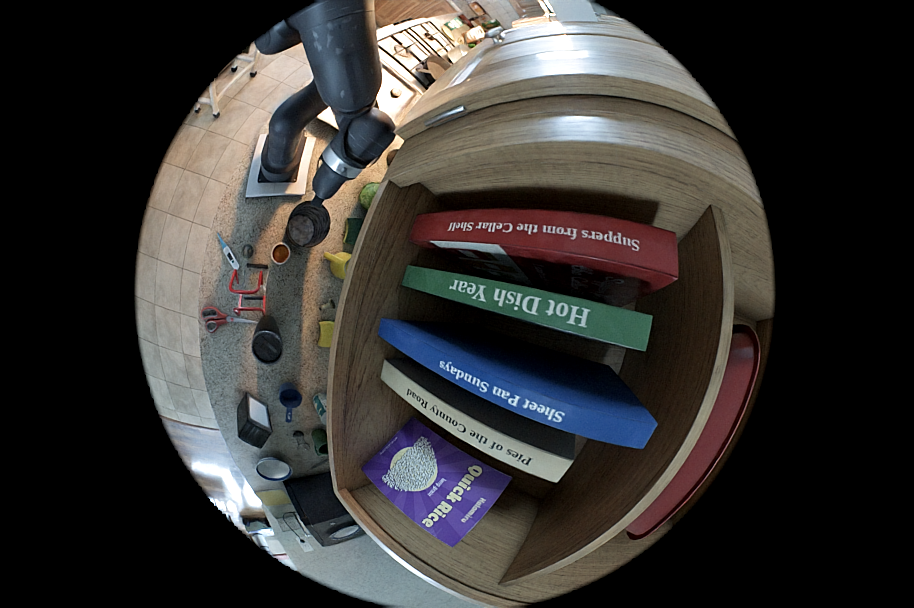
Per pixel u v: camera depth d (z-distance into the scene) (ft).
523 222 0.433
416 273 0.655
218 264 0.702
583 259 0.356
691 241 0.231
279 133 0.461
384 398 0.712
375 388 0.666
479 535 0.411
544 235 0.398
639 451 0.222
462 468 0.605
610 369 0.601
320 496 1.094
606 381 0.430
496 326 1.249
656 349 0.402
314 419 1.653
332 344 0.534
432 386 0.585
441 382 0.637
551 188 0.465
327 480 1.479
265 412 0.997
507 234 0.453
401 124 0.495
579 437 0.754
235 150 1.173
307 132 1.028
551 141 0.244
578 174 0.358
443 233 0.577
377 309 0.628
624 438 0.187
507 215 0.462
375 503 0.526
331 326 1.766
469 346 0.594
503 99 0.308
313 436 1.534
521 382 0.366
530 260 0.504
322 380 1.780
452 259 0.817
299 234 1.365
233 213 0.731
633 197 0.313
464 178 0.563
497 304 0.468
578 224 0.353
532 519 0.505
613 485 0.218
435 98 0.421
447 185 0.633
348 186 1.649
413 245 0.701
